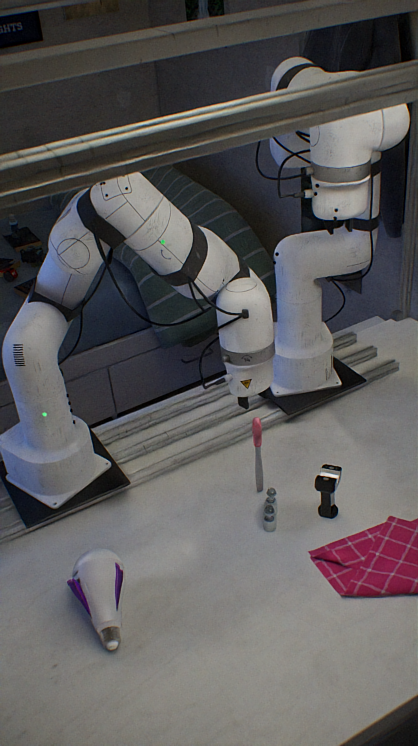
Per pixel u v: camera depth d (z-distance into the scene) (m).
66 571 1.093
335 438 1.297
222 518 1.159
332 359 1.382
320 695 0.898
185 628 0.995
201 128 0.397
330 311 2.889
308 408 1.366
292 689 0.908
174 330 2.605
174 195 2.904
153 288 2.591
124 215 0.926
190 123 0.393
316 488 1.090
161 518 1.169
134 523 1.164
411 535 1.096
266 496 1.192
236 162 3.104
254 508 1.171
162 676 0.937
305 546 1.098
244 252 2.671
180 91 3.302
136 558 1.104
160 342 2.694
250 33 0.557
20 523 1.154
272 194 2.953
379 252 2.510
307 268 1.256
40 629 1.010
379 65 1.954
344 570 1.053
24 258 2.826
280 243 1.267
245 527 1.139
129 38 0.524
